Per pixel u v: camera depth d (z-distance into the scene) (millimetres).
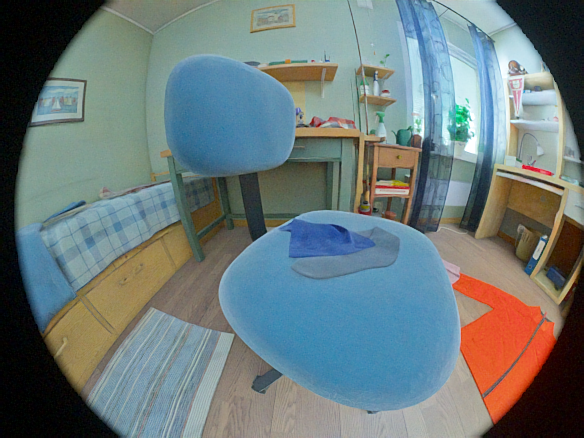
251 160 324
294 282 190
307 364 104
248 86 242
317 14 650
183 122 179
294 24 693
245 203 367
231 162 281
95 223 276
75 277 155
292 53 825
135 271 463
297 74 820
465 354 232
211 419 157
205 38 719
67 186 325
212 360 339
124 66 491
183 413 141
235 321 156
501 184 691
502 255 614
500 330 213
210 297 617
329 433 153
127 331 313
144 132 1026
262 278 198
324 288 179
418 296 143
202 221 1062
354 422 173
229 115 236
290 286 183
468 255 746
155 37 595
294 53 825
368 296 159
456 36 472
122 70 495
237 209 1345
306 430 166
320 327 130
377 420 163
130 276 410
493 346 182
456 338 89
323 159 612
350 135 536
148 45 602
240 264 231
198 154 221
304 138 581
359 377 83
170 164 631
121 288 366
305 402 247
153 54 696
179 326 431
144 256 531
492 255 660
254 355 389
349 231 316
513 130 477
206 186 1073
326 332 125
